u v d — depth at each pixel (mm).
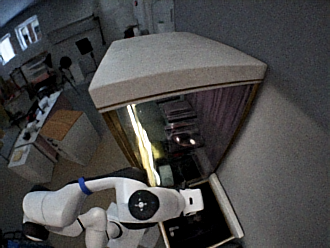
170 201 255
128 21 4262
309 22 115
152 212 217
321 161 168
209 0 401
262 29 255
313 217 157
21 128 2907
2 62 2762
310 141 203
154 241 1205
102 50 4823
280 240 261
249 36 316
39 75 4303
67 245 1021
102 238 428
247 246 481
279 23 193
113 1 3445
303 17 122
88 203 1548
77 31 3721
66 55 4327
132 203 236
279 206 307
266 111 353
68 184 286
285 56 224
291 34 177
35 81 4081
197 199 318
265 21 231
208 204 751
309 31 127
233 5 306
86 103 3390
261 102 366
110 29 4282
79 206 277
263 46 282
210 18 460
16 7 1383
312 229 146
